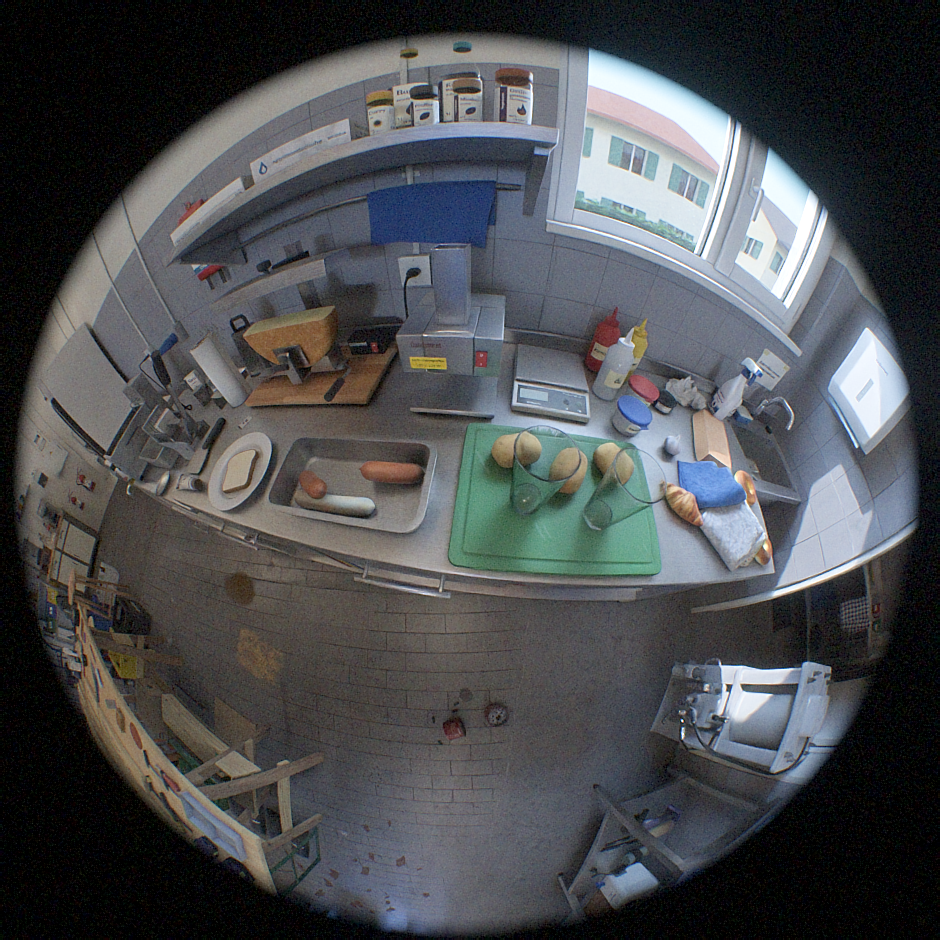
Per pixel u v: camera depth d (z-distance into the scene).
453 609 1.165
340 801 0.566
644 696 0.870
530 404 0.548
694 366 0.623
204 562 1.194
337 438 0.450
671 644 0.994
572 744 0.789
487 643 1.082
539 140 0.127
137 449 0.552
